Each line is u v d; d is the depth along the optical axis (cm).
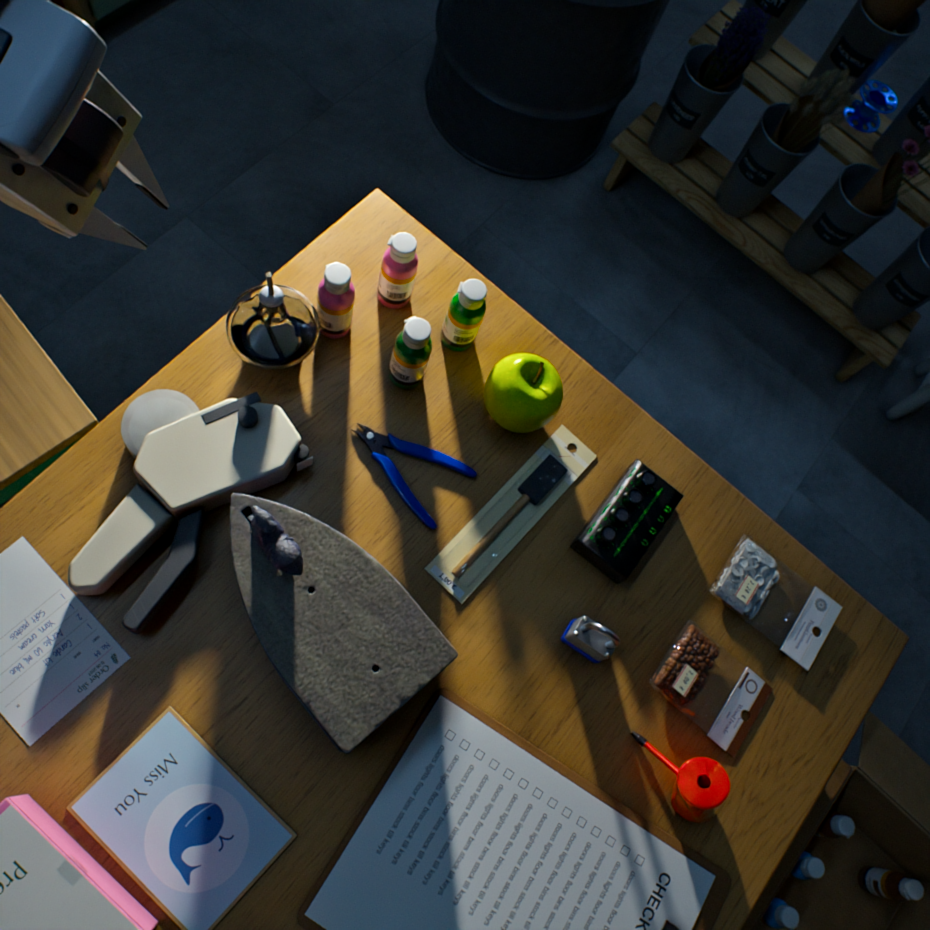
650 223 195.7
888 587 174.8
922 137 159.3
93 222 49.5
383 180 186.4
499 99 171.8
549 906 68.5
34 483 73.0
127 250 169.6
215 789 67.1
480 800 70.4
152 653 70.1
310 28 197.5
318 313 79.6
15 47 33.1
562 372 86.1
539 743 73.3
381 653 62.8
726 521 83.8
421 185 187.7
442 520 78.5
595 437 84.3
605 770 73.5
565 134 180.8
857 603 83.3
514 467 81.6
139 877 64.0
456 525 78.6
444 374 83.6
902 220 211.1
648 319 186.5
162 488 70.7
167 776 66.8
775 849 73.7
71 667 68.5
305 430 79.1
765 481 178.0
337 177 184.5
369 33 200.2
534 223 189.7
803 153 160.3
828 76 146.4
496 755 71.9
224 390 79.0
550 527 80.2
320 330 82.2
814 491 179.4
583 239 190.6
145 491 71.2
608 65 163.4
